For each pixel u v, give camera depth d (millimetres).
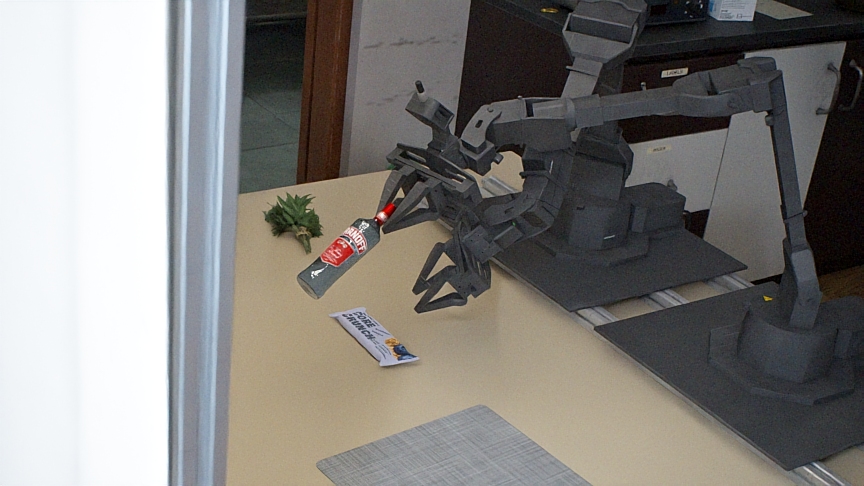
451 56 3258
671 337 1786
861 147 3457
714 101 1522
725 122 3114
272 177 4145
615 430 1635
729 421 1603
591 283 1918
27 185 778
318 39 3201
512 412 1658
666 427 1648
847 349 1737
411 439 1588
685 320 1833
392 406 1654
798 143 3303
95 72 612
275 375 1702
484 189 2268
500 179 2345
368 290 1930
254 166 4218
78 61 631
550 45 2961
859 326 1737
